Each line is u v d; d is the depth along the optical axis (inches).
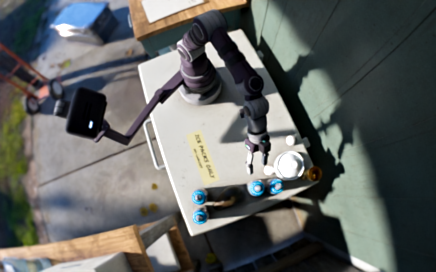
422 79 9.33
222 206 24.40
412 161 12.26
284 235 53.18
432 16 6.28
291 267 37.06
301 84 29.23
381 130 15.83
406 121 12.23
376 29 12.05
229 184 26.75
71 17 66.18
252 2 32.36
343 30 16.10
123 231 24.67
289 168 23.97
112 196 58.67
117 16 80.95
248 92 14.08
